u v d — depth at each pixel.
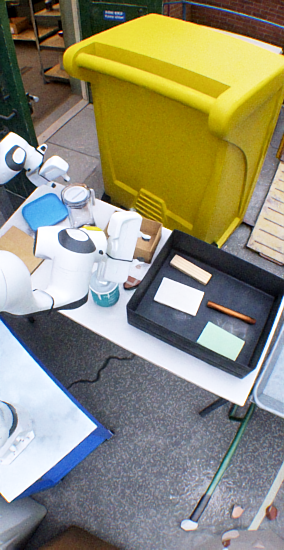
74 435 1.007
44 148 1.313
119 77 1.219
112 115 1.625
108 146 1.848
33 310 0.678
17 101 1.401
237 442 1.260
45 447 0.984
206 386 1.114
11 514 1.070
